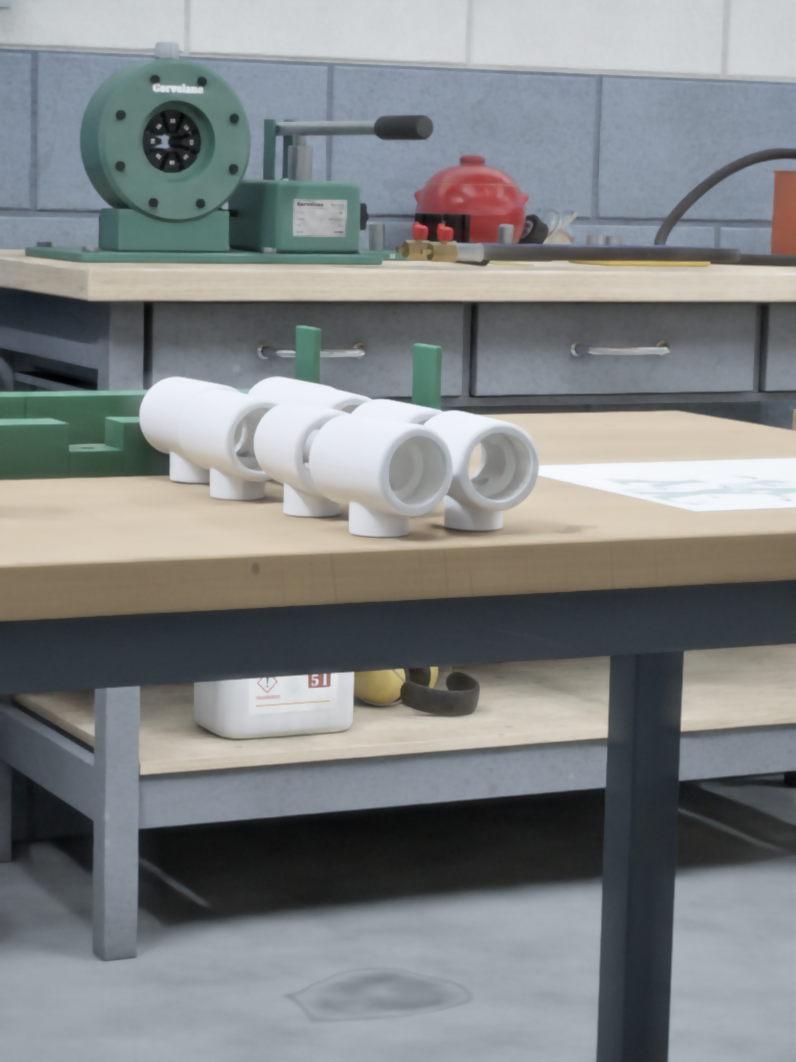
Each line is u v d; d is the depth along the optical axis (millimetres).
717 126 4247
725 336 3601
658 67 4188
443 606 1290
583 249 3471
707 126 4239
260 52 3896
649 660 1928
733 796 4305
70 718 3572
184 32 3846
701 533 1306
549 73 4110
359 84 3971
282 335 3321
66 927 3475
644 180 4202
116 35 3799
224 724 3457
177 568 1187
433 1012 3160
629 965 1955
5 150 3751
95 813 3336
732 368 3612
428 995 3225
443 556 1244
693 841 4006
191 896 3638
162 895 3639
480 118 4065
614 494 1458
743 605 1365
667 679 1937
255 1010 3151
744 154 4276
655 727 1938
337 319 3350
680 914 3607
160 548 1210
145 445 1488
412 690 3639
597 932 3511
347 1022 3115
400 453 1274
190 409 1407
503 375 3462
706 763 3692
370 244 3710
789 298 3571
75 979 3255
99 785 3318
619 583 1287
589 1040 3071
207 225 3429
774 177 4110
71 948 3383
